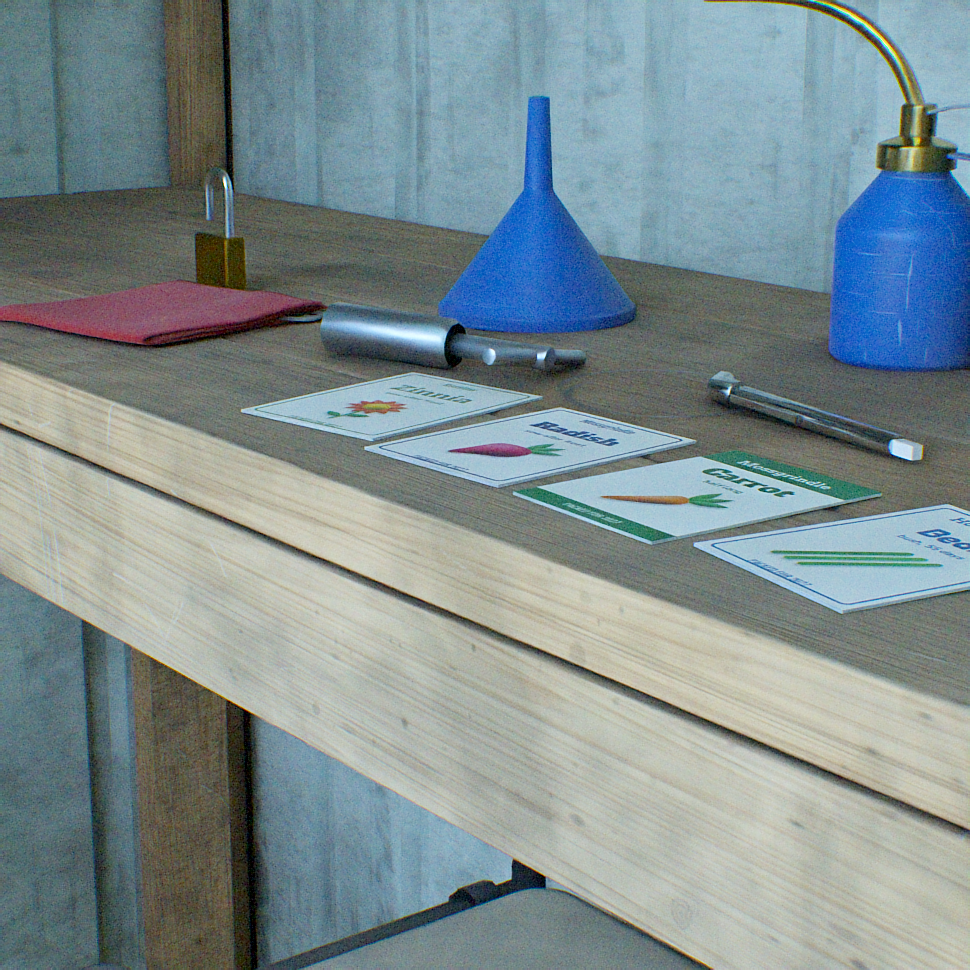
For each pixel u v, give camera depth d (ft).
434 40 5.218
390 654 2.476
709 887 2.059
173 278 4.176
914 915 1.833
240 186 6.119
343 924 6.321
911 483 2.521
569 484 2.493
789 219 4.306
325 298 3.927
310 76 5.778
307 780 6.361
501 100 5.034
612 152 4.729
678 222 4.652
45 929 6.442
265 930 6.749
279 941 6.681
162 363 3.275
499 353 3.020
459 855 5.726
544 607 2.214
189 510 2.854
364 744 2.559
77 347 3.411
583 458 2.627
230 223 3.946
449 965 4.014
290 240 4.766
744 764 1.986
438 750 2.424
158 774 6.239
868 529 2.297
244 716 6.631
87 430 3.074
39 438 3.225
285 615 2.669
